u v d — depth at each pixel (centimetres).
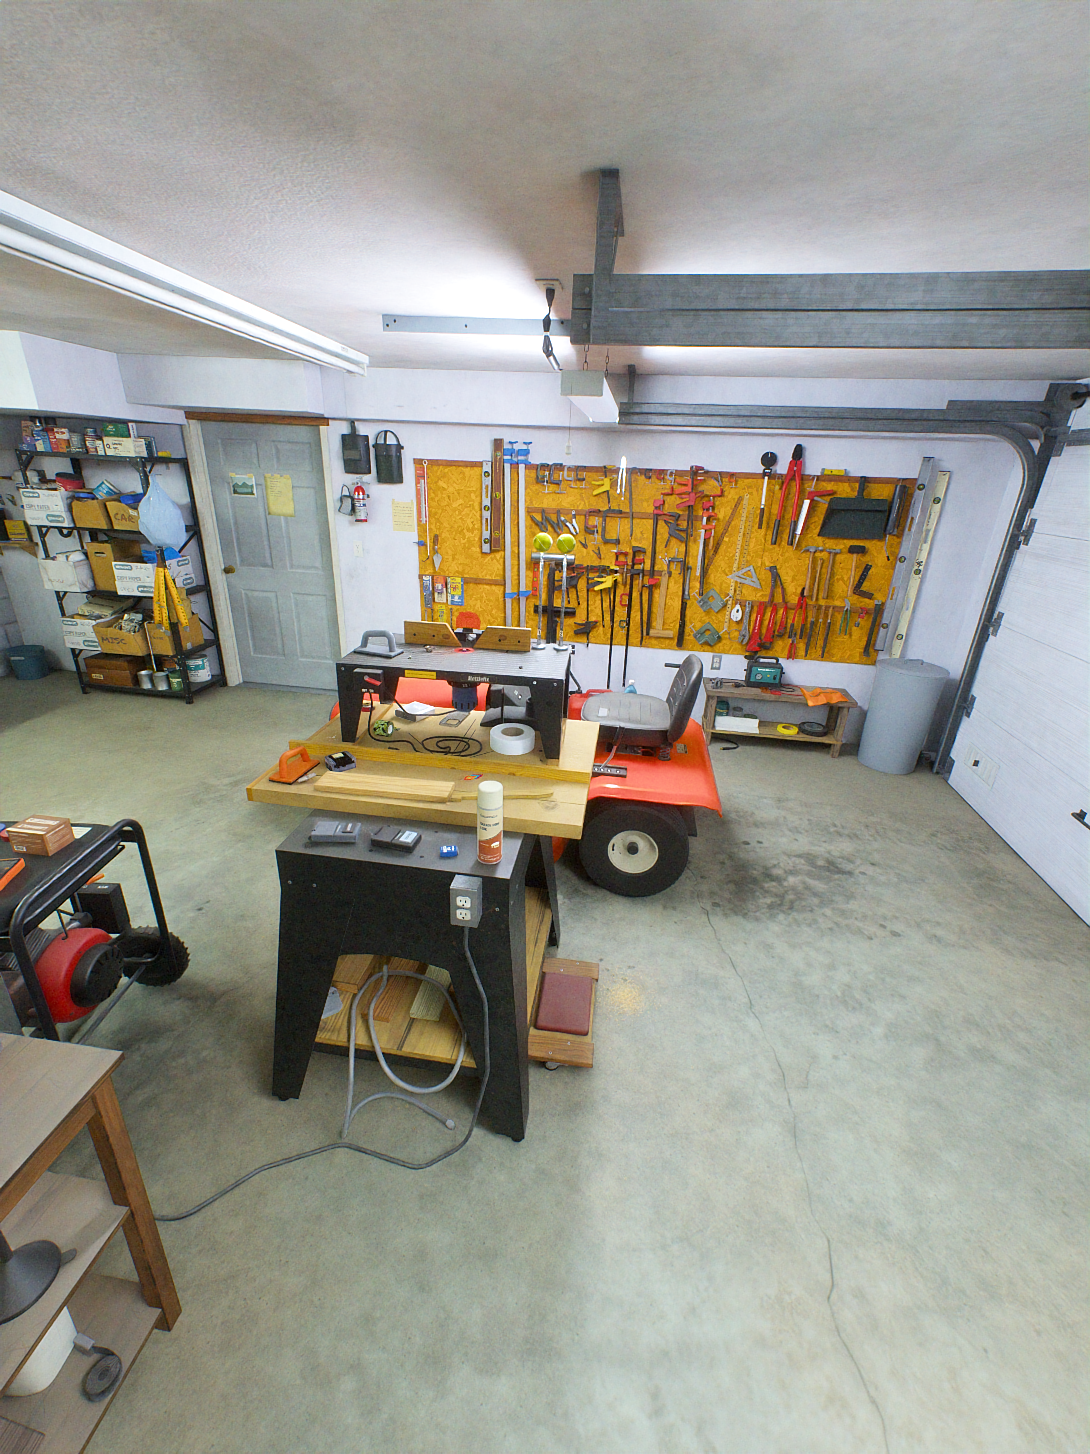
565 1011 209.2
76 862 171.5
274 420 431.3
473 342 284.5
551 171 116.3
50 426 429.8
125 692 496.2
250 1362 136.7
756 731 436.9
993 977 249.2
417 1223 161.3
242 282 203.4
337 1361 137.2
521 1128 178.0
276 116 102.6
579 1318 145.2
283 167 120.3
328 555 474.6
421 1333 141.8
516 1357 138.7
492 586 453.7
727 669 452.2
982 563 401.3
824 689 439.7
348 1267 152.4
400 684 294.7
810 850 326.7
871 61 83.2
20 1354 104.5
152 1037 208.6
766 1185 173.3
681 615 432.6
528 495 425.9
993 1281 156.1
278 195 133.4
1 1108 104.9
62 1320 127.4
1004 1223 168.0
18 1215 122.4
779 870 309.0
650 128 100.5
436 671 196.1
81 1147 176.1
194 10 79.6
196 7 79.0
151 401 388.2
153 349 356.8
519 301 209.0
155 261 185.7
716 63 84.4
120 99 100.7
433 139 106.9
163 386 383.7
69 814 330.9
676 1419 131.3
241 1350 138.4
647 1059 207.6
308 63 88.5
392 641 205.8
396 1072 199.7
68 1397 125.1
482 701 278.6
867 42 79.7
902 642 423.7
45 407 340.1
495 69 87.5
